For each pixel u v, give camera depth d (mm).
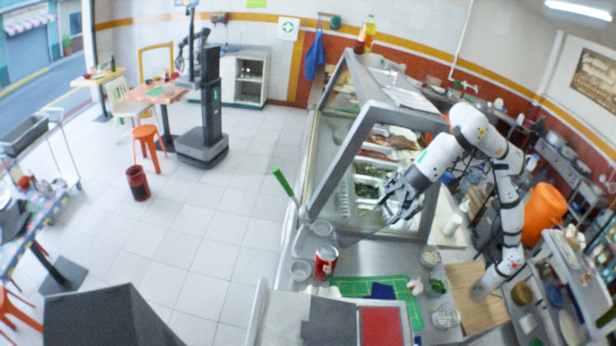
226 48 3378
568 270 958
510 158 579
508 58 3296
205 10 3222
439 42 3357
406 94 783
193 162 2500
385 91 771
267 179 2592
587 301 757
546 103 3391
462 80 3681
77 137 2587
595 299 758
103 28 2995
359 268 834
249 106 3893
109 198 1931
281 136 3355
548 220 1351
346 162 750
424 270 856
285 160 2918
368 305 332
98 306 428
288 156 2994
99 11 2713
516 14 2788
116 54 3552
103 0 2679
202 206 2132
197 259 1700
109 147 2548
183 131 3097
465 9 2958
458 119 519
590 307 720
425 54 3511
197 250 1765
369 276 808
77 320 371
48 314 336
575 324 871
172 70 3550
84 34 2713
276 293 338
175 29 3382
